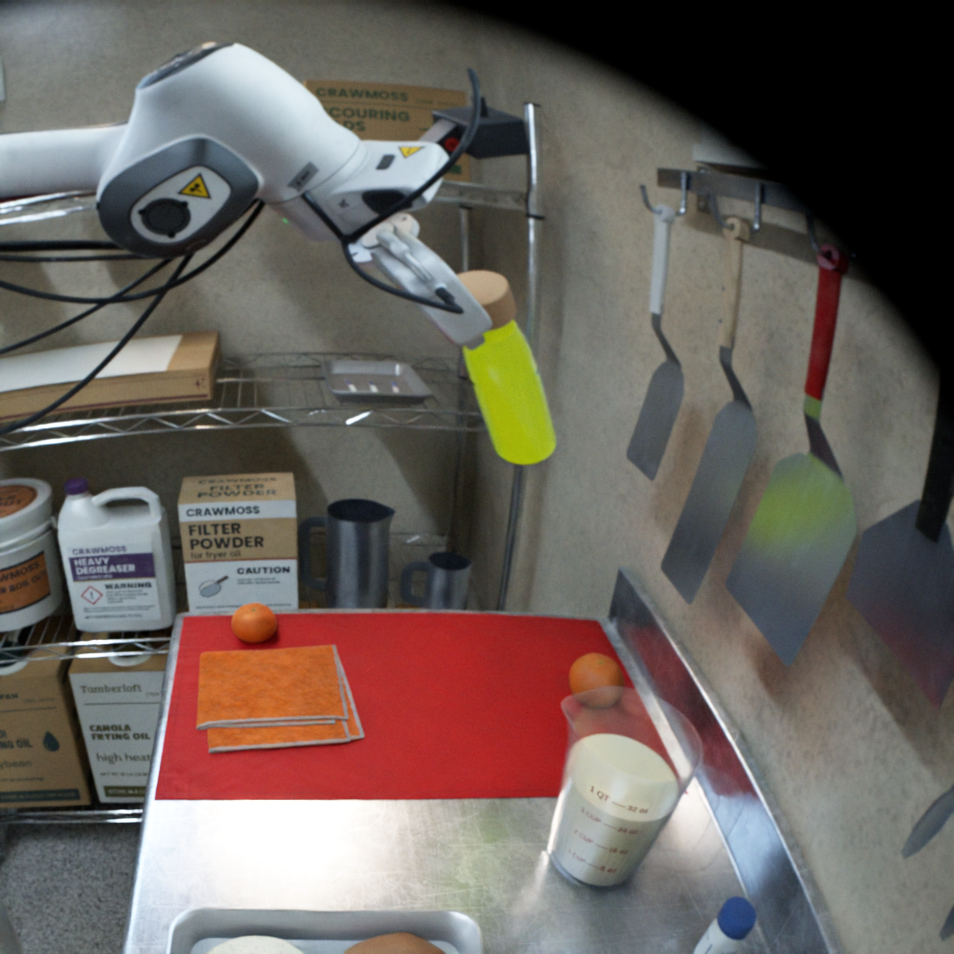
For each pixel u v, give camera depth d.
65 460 1.630
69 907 1.785
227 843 0.683
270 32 0.842
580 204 0.714
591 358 0.845
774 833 0.542
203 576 1.345
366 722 0.781
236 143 0.335
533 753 0.733
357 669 0.844
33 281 1.300
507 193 0.850
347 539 1.307
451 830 0.674
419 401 1.060
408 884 0.637
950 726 0.323
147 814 0.716
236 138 0.331
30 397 1.123
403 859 0.656
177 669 0.866
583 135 0.614
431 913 0.585
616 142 0.546
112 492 1.265
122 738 1.633
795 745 0.534
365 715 0.788
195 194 0.363
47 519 1.390
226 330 1.388
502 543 1.439
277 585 1.352
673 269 0.557
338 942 0.601
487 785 0.708
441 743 0.752
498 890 0.624
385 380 1.183
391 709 0.792
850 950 0.446
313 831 0.686
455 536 1.648
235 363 1.396
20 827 1.974
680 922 0.579
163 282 1.308
